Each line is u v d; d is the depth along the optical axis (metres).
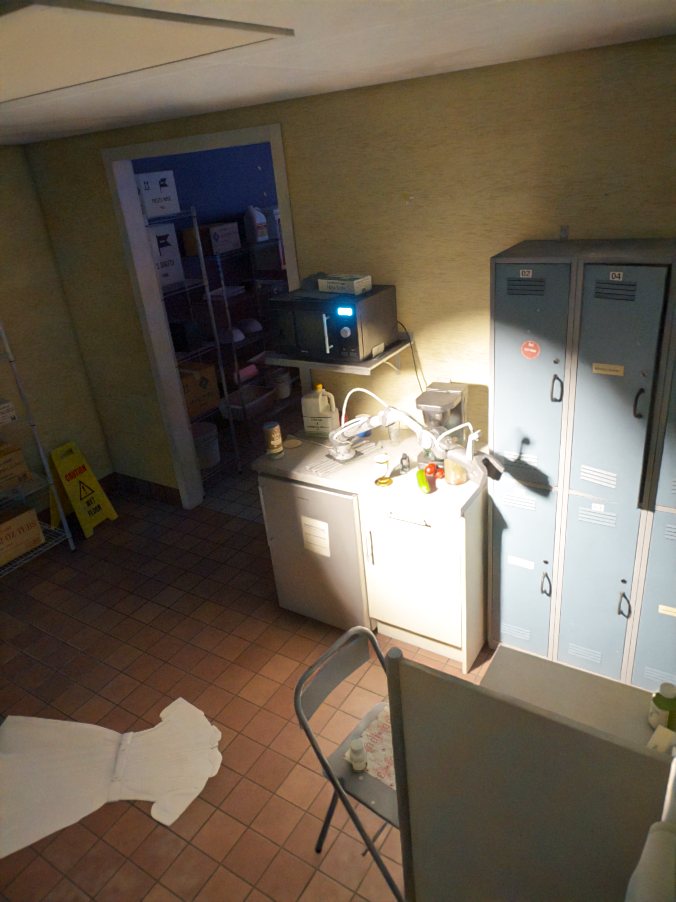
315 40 1.446
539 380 2.362
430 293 2.875
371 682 2.933
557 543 2.604
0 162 3.865
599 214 2.372
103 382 4.534
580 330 2.207
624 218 2.333
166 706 2.925
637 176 2.257
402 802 1.447
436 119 2.552
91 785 2.579
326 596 3.175
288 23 1.228
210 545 4.124
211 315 4.487
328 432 3.230
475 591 2.835
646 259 2.007
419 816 1.445
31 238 4.101
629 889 0.804
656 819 1.071
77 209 3.936
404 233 2.825
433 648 3.060
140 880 2.218
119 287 4.020
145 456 4.625
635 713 1.763
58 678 3.160
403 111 2.610
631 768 1.056
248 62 1.662
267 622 3.385
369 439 3.181
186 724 2.812
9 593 3.862
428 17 1.322
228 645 3.254
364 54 1.747
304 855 2.240
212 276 5.492
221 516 4.449
